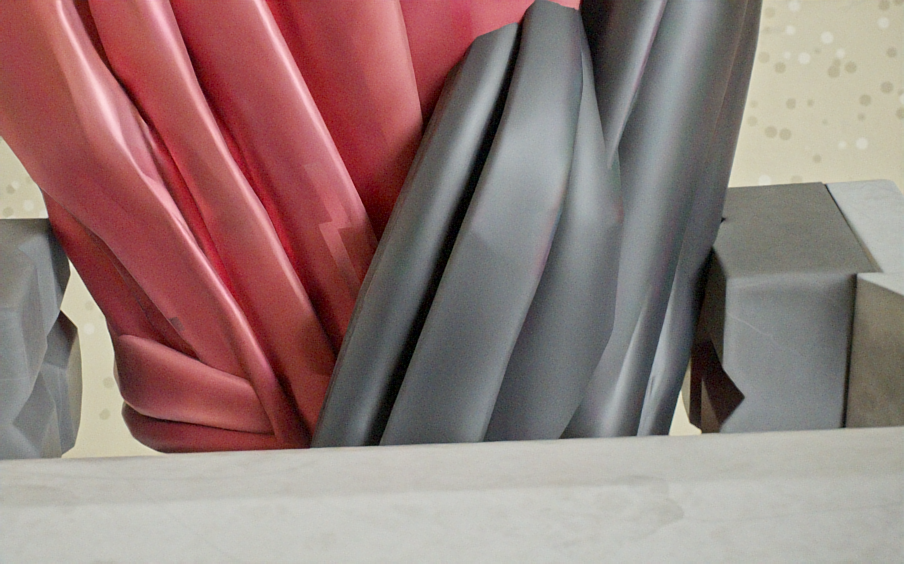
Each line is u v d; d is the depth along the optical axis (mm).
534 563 70
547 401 109
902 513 71
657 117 109
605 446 79
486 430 108
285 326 114
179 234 113
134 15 107
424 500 74
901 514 71
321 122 107
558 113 106
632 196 109
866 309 110
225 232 113
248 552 71
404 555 71
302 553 71
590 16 111
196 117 109
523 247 105
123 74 111
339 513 73
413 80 107
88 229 122
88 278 122
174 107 109
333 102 108
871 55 239
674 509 72
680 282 113
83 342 254
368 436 109
